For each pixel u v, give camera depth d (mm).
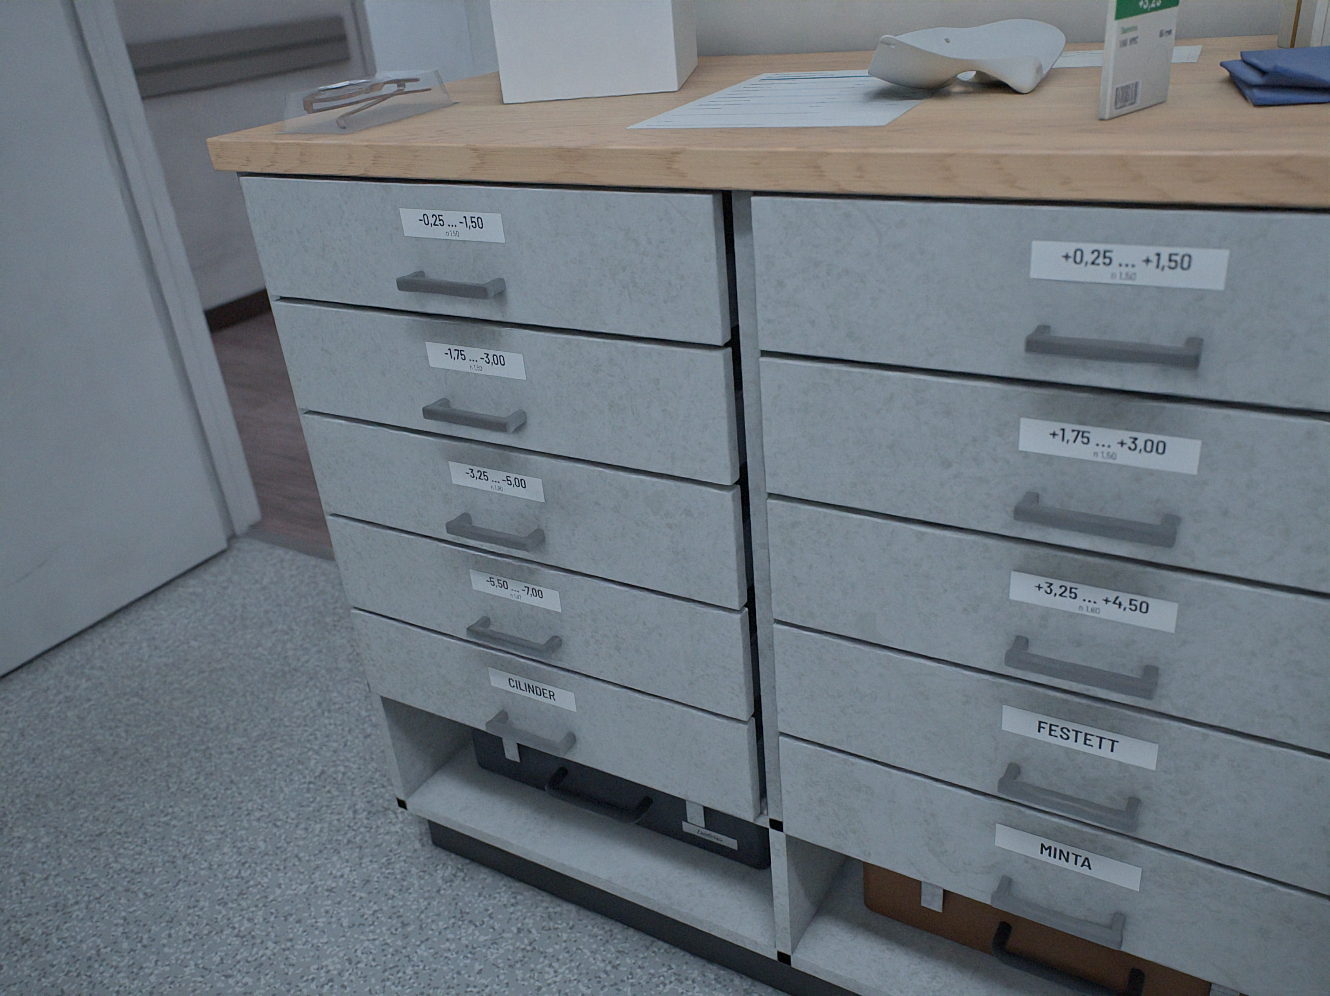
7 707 1869
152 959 1364
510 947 1330
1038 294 705
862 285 764
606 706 1096
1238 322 654
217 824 1567
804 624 921
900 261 742
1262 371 659
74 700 1869
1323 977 815
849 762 962
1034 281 703
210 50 3509
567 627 1074
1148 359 661
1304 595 706
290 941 1369
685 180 796
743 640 969
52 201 1878
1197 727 782
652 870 1261
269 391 3141
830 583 889
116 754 1729
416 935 1359
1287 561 699
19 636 1956
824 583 892
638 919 1324
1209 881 829
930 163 703
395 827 1529
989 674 854
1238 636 736
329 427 1128
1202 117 708
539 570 1060
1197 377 678
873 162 721
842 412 815
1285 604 711
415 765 1406
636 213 832
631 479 949
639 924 1328
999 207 695
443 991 1283
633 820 1263
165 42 3376
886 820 969
